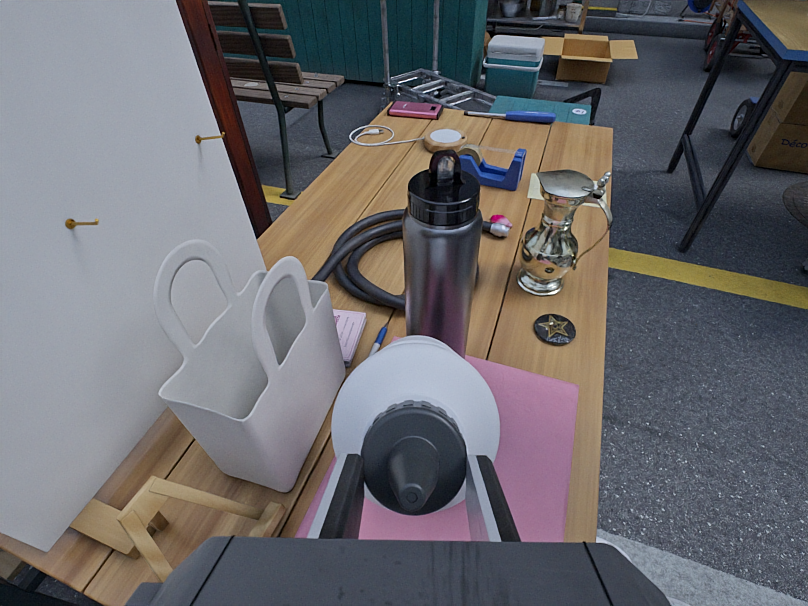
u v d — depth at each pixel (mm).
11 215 308
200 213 484
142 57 375
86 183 354
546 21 3758
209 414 347
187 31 1155
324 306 438
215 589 82
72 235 353
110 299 401
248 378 482
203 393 407
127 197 393
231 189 523
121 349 425
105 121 357
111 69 351
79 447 404
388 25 2958
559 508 428
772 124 2226
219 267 397
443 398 187
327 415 512
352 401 200
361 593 81
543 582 83
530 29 4377
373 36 3042
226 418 340
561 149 974
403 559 89
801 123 2121
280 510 402
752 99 2385
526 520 421
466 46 2885
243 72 1902
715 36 3614
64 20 310
